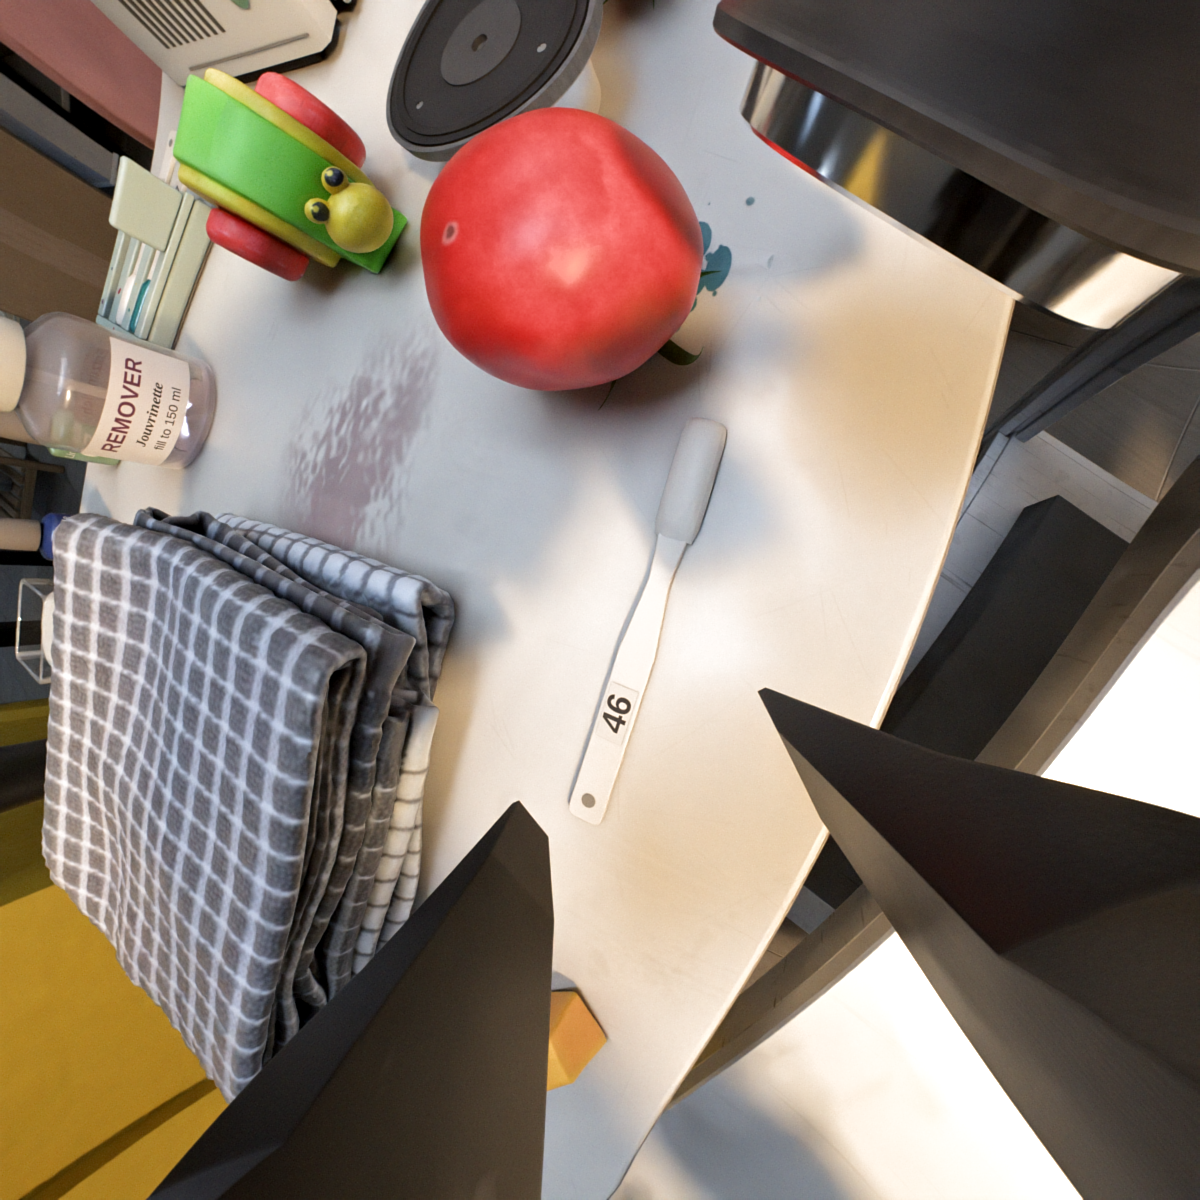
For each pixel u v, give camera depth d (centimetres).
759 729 12.3
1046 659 48.0
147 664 13.4
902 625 11.0
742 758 12.5
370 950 14.3
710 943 12.7
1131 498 51.1
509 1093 5.2
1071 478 54.1
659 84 13.1
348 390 18.0
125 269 23.7
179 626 12.2
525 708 14.9
